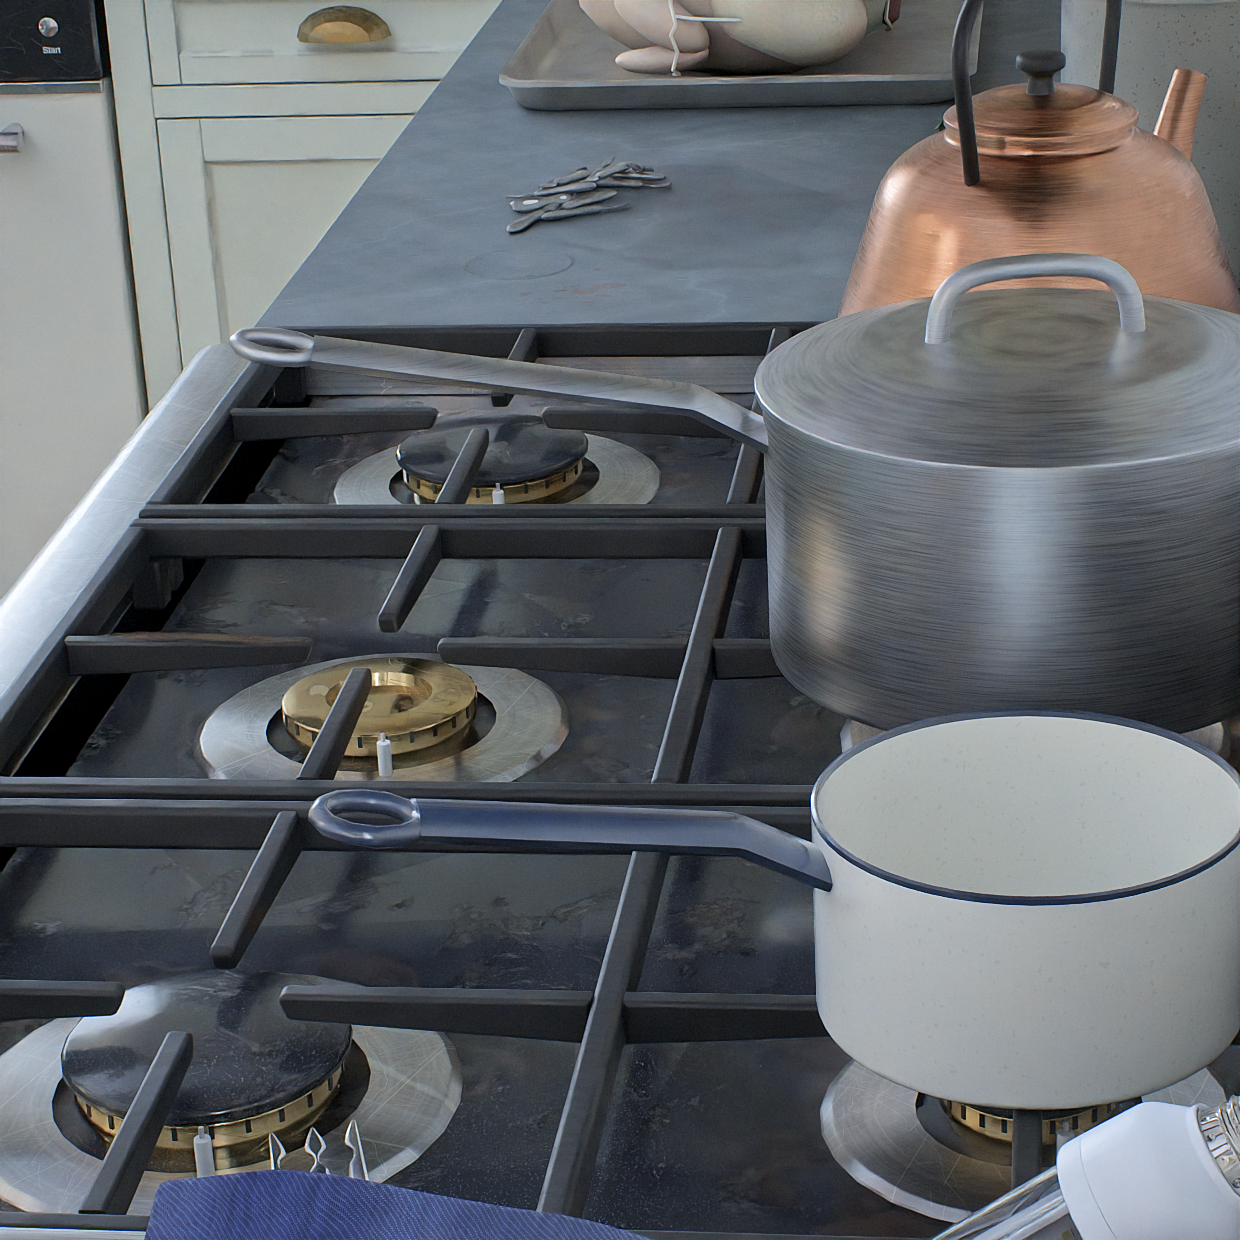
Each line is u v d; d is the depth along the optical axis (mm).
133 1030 1104
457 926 1217
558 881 1247
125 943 1217
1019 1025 981
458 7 3212
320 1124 1089
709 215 2008
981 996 980
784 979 1166
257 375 1724
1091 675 1221
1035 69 1535
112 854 1288
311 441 1745
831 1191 1035
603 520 1491
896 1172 1038
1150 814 1085
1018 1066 986
